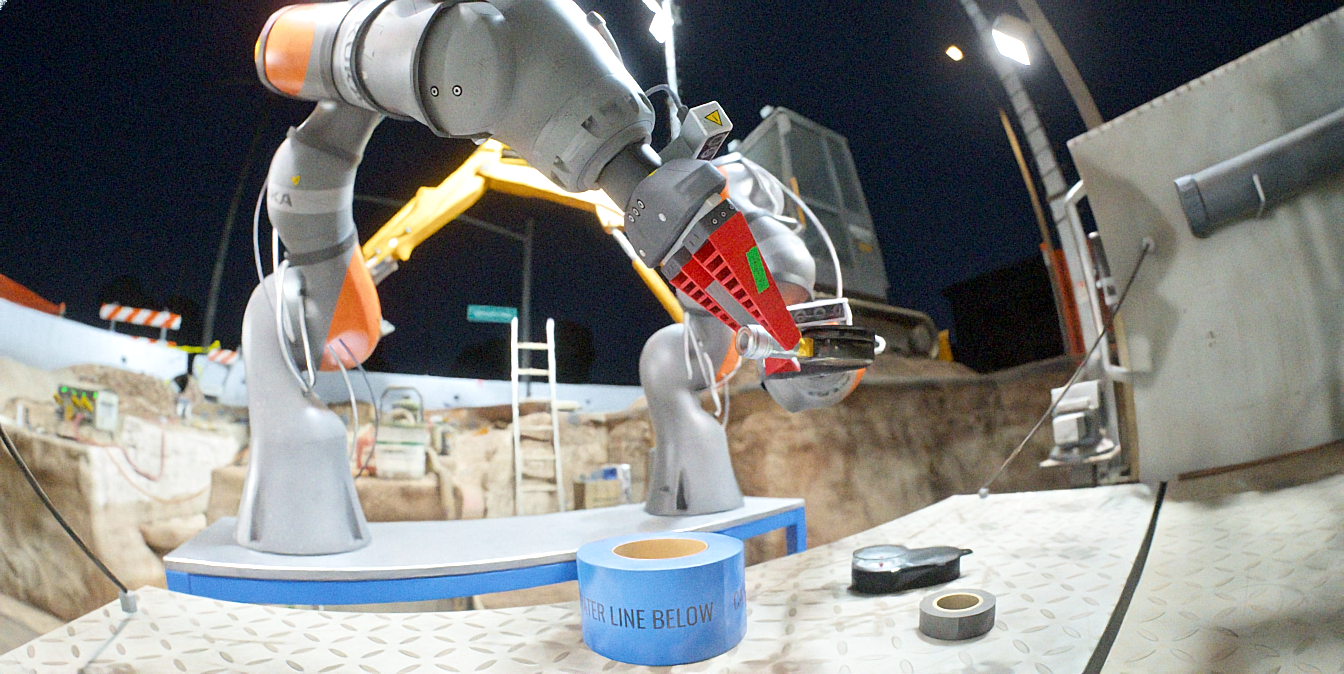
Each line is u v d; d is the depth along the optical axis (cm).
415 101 27.9
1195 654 9.9
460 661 27.0
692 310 100.5
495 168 464.9
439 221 455.0
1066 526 41.2
